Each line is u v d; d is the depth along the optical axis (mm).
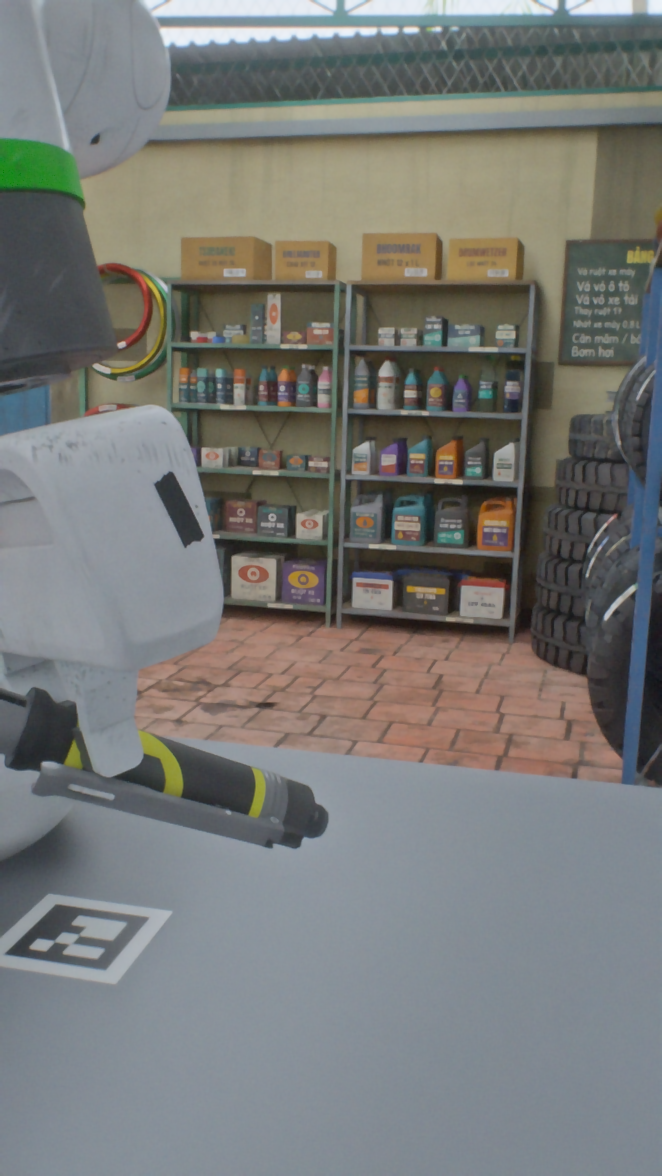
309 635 5731
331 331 5661
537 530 5960
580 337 5707
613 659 3125
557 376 5787
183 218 6162
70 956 684
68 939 705
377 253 5539
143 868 815
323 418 6159
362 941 714
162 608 295
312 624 6003
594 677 3149
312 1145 517
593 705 3201
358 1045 599
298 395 5777
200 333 6044
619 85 6440
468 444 5973
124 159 480
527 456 5858
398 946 709
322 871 818
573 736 4098
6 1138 516
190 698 4461
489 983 667
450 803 966
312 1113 540
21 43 326
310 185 5944
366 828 903
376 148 5818
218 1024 615
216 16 5829
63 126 346
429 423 6008
